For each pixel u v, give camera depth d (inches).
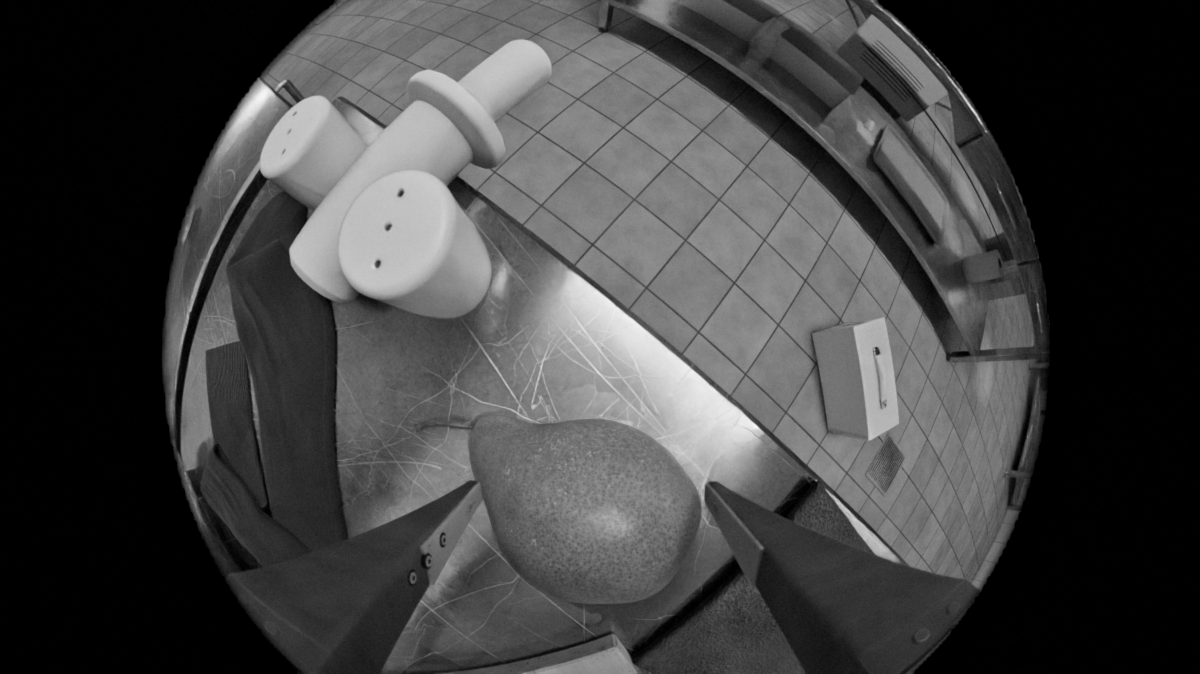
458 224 4.46
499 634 6.63
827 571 2.43
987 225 52.19
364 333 6.62
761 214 43.38
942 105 32.92
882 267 45.46
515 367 6.93
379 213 4.08
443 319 6.49
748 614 6.76
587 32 42.26
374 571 2.36
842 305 44.21
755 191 43.45
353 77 38.21
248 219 6.23
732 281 42.53
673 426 7.18
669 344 7.35
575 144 41.30
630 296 41.23
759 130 44.10
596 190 41.32
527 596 6.75
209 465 5.27
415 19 39.50
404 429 6.65
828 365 40.93
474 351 6.86
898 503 44.69
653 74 42.87
